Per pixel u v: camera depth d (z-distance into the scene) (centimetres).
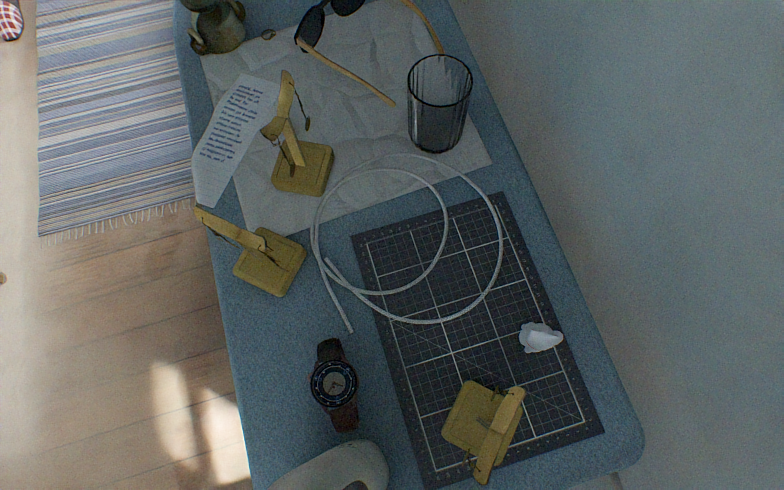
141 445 125.7
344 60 59.1
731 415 40.4
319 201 51.9
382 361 46.6
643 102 39.2
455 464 43.0
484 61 73.4
